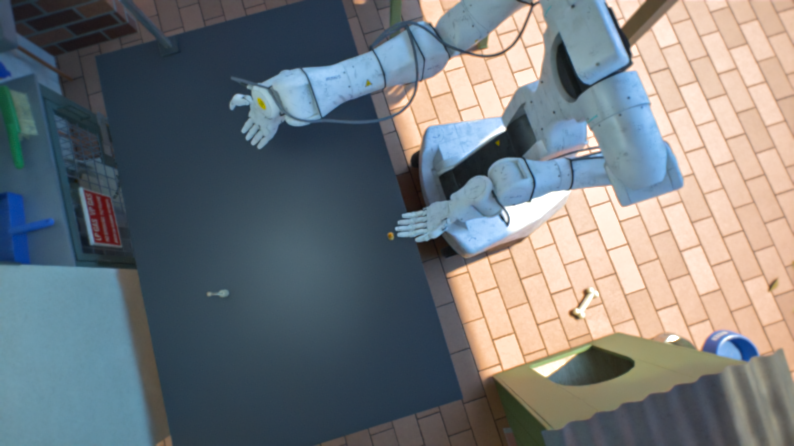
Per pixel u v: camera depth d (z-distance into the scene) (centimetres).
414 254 119.7
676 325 184.8
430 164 162.7
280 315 117.1
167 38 127.0
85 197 133.8
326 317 117.0
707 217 192.3
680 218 192.2
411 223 111.1
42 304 94.7
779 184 194.6
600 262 189.2
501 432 178.1
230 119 126.1
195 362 115.2
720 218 192.2
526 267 188.9
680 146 197.5
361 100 127.0
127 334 119.7
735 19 207.7
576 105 75.2
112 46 206.1
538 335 184.2
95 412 99.6
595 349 177.5
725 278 187.9
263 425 112.6
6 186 121.3
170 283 118.5
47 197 120.8
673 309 185.9
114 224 144.2
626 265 188.9
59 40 196.5
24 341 87.4
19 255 115.0
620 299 186.6
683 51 205.1
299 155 124.3
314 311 117.2
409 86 202.5
